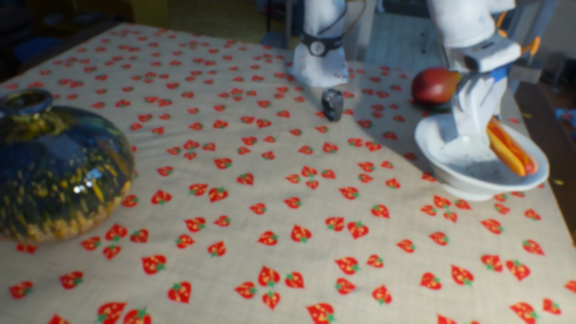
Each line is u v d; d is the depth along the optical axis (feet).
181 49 4.132
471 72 2.261
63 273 1.865
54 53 6.014
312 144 2.865
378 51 12.271
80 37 6.524
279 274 1.939
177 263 1.954
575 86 4.939
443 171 2.370
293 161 2.686
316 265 1.997
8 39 7.451
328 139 2.930
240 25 13.430
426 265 2.039
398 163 2.742
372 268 2.003
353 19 6.594
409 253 2.097
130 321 1.694
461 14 1.921
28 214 1.583
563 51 6.027
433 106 3.375
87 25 11.577
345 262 2.023
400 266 2.024
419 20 15.194
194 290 1.838
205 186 2.427
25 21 7.672
